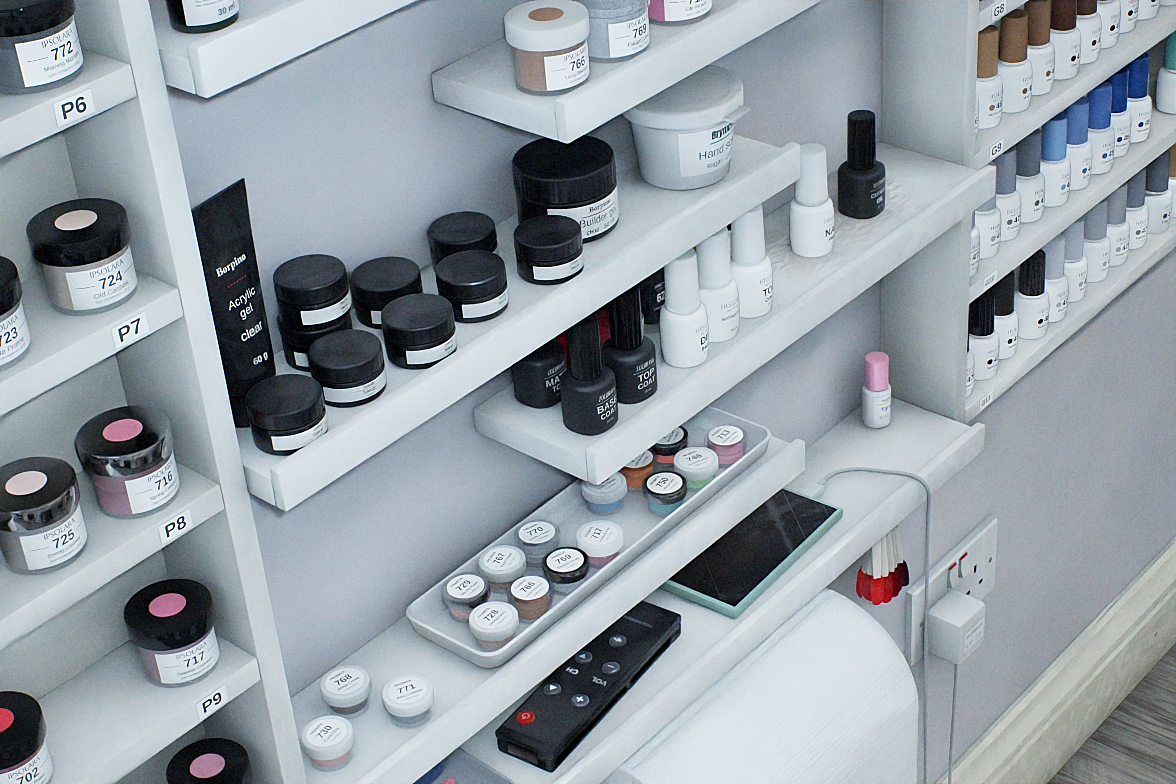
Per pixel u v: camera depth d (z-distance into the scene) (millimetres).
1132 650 2308
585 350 1220
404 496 1260
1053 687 2177
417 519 1277
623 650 1399
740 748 1406
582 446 1238
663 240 1210
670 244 1216
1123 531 2220
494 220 1242
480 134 1207
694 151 1244
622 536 1314
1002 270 1626
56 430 1026
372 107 1131
